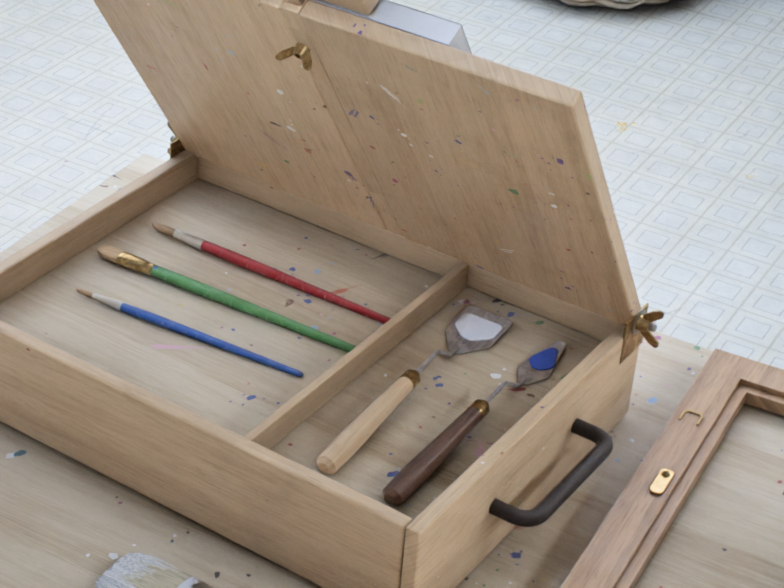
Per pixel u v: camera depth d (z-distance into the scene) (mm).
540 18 3620
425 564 1058
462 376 1197
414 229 1272
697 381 1267
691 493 1196
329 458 1105
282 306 1259
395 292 1276
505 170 1108
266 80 1189
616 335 1199
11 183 3054
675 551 1149
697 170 3141
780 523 1174
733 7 3682
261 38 1136
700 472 1201
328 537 1084
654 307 2795
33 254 1266
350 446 1116
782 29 3604
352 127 1179
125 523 1159
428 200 1213
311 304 1261
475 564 1124
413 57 1044
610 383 1207
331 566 1094
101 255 1296
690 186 3096
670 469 1188
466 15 3624
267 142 1282
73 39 3498
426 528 1040
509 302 1265
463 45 1051
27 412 1210
